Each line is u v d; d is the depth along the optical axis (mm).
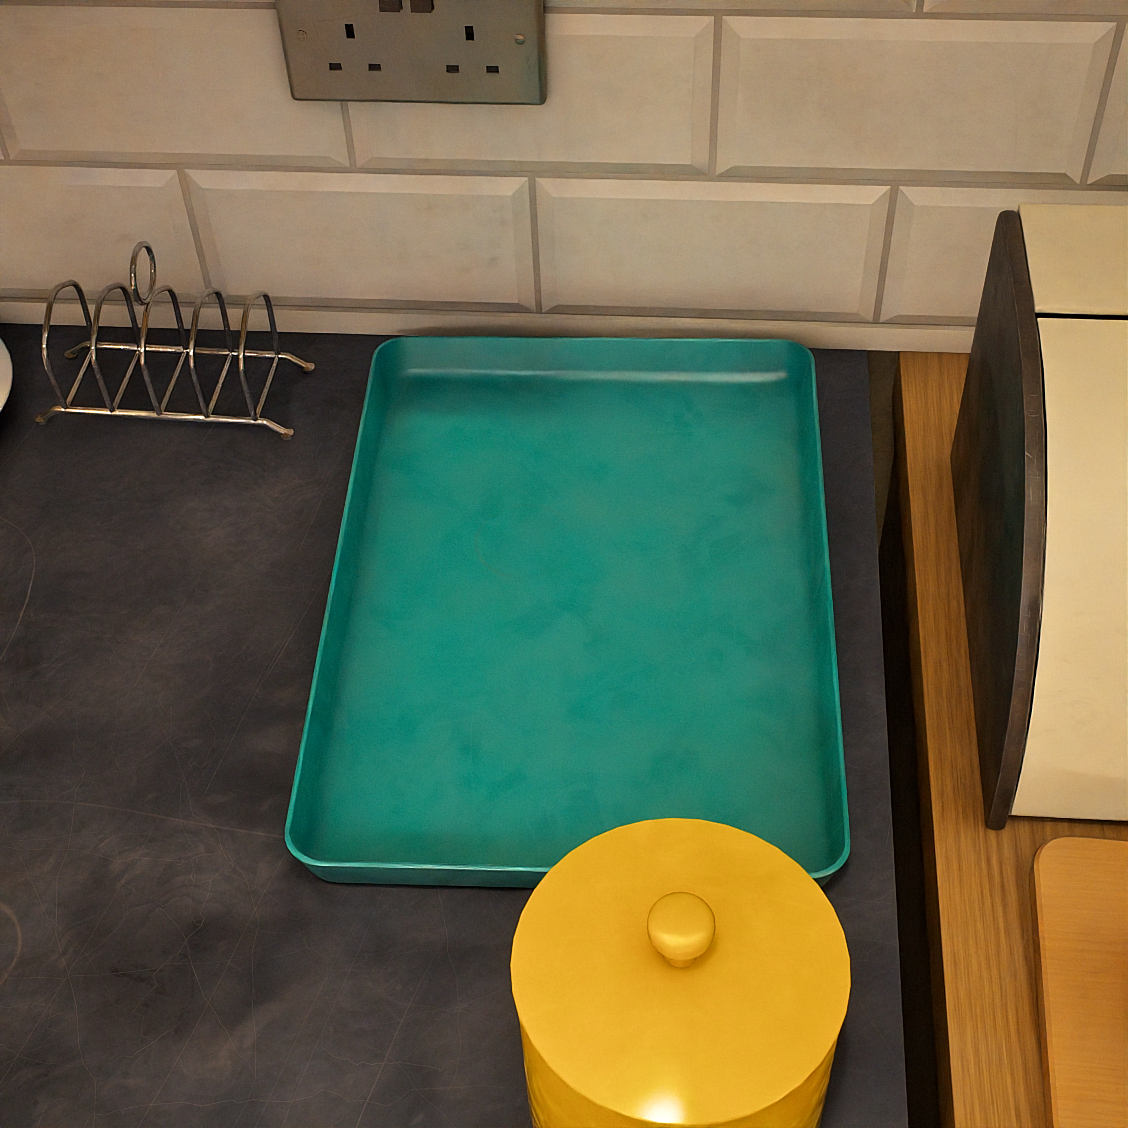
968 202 984
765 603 929
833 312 1053
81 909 819
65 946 806
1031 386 783
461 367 1056
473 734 877
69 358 1084
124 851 840
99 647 928
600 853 692
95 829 849
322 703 873
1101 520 767
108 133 997
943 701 885
